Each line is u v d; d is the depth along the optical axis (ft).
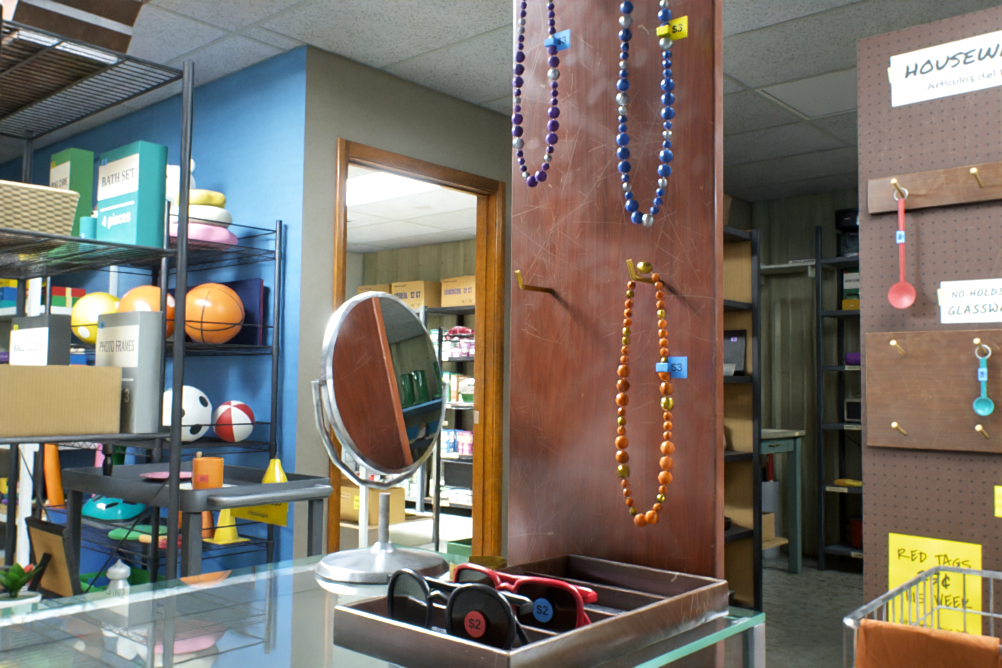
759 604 13.362
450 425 27.183
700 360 2.839
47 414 6.242
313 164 11.567
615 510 3.017
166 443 11.017
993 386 6.949
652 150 2.999
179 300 6.702
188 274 13.156
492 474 13.962
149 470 9.376
